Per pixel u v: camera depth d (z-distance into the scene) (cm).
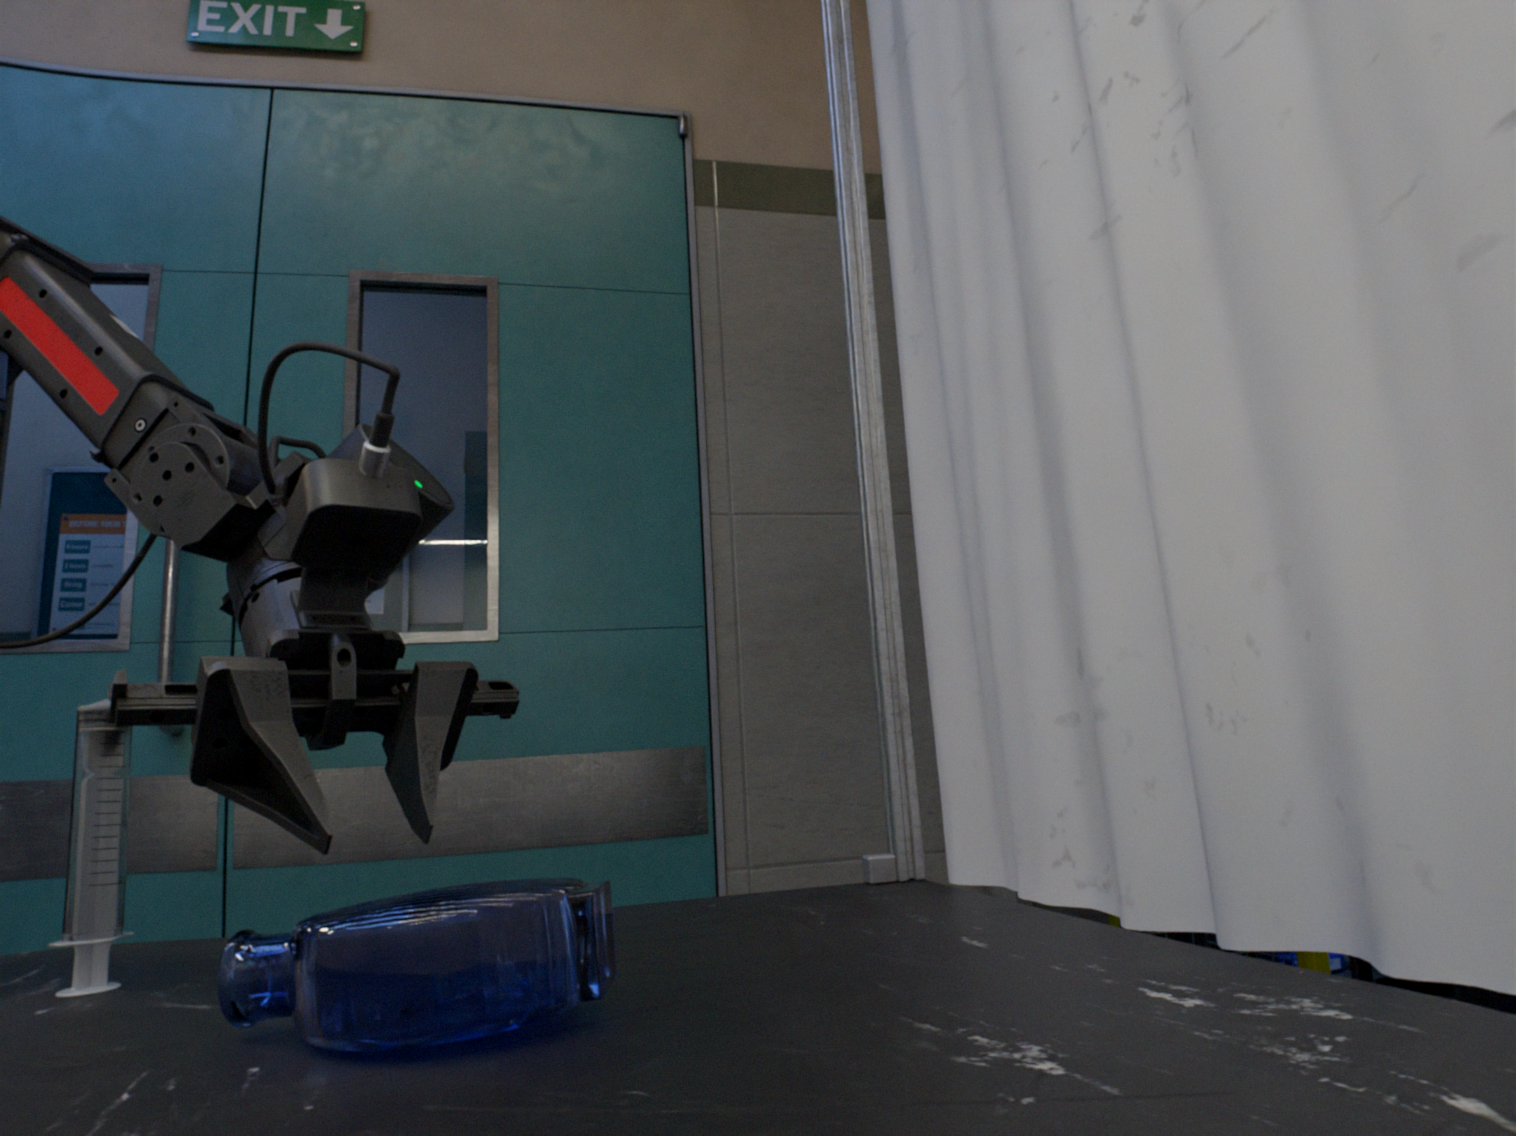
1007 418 60.0
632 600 170.0
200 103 171.8
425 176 178.4
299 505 42.5
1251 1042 26.4
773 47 202.4
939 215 69.3
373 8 184.1
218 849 147.2
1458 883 30.4
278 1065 29.9
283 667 40.9
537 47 190.1
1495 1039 24.7
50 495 277.3
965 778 65.9
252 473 52.0
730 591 174.3
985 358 63.0
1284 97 37.8
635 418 177.4
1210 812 40.1
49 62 167.8
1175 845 44.4
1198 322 43.2
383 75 181.5
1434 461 31.3
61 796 143.5
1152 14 46.3
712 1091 25.8
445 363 314.3
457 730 47.4
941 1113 23.0
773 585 176.4
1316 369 36.0
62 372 53.9
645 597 170.6
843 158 80.2
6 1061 32.8
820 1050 29.0
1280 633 39.3
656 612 170.4
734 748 168.4
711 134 194.5
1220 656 40.7
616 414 176.7
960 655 67.3
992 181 62.5
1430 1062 23.3
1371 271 33.9
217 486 49.1
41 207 161.5
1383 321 33.4
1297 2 37.2
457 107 182.8
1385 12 31.8
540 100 186.6
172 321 162.6
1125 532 47.8
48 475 278.0
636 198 187.1
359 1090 27.1
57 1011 39.6
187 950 54.6
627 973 42.5
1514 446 28.1
